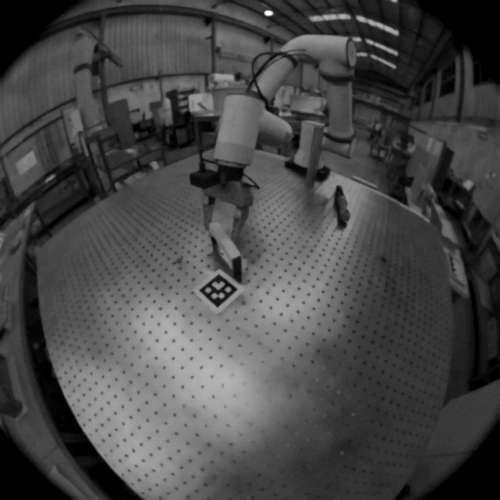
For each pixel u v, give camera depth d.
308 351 0.300
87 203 2.490
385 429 0.165
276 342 0.315
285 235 0.514
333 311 0.354
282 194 0.673
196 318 0.345
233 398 0.244
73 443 0.158
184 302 0.369
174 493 0.094
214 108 2.844
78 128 1.453
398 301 0.357
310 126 0.666
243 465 0.157
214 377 0.268
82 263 0.430
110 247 0.478
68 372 0.215
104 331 0.303
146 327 0.323
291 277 0.416
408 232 0.549
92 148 1.835
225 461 0.161
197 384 0.258
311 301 0.373
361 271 0.425
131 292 0.377
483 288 1.004
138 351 0.287
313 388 0.251
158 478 0.114
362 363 0.271
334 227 0.545
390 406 0.197
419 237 0.532
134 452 0.143
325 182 0.773
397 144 3.298
